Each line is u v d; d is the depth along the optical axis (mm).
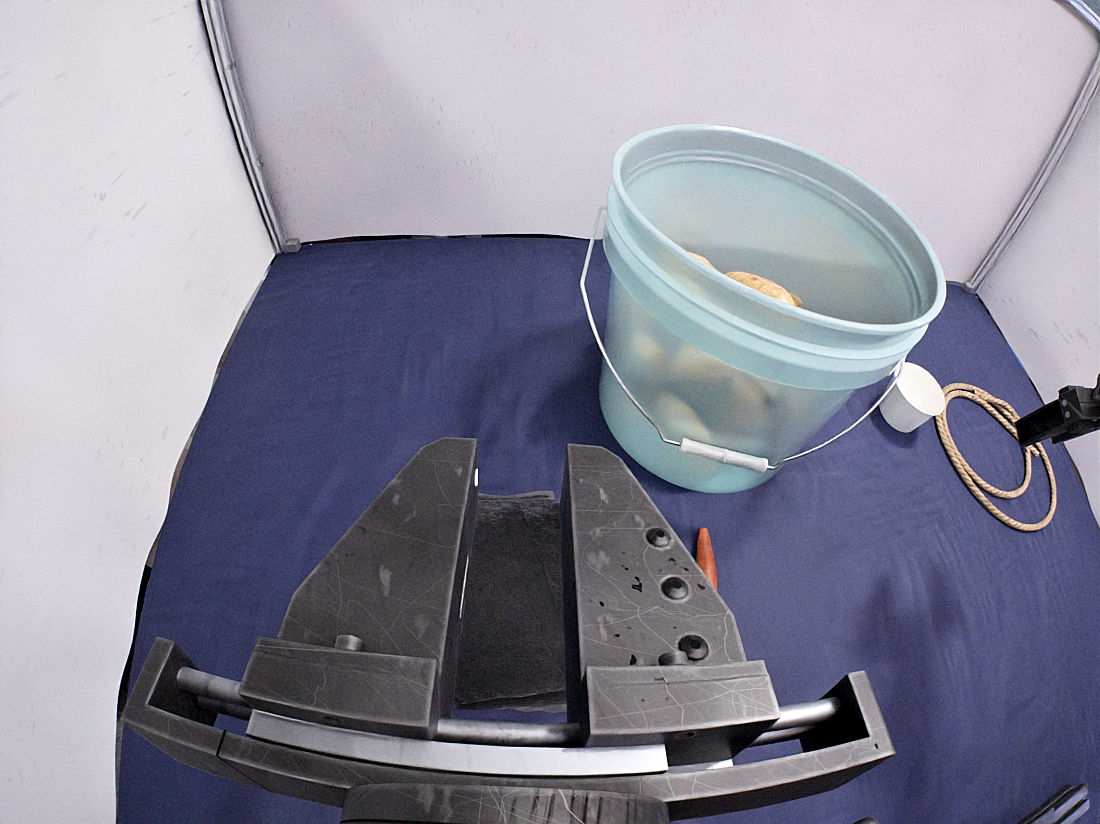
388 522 110
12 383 240
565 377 598
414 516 112
